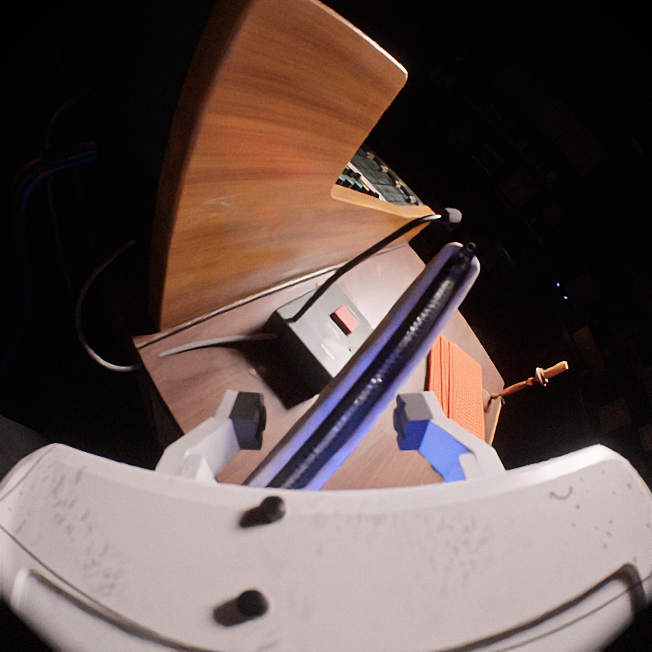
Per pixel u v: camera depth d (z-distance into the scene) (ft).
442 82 8.306
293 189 0.598
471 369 1.594
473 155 9.468
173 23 0.265
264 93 0.311
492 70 7.141
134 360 0.836
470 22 6.111
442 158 9.509
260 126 0.369
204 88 0.258
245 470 0.720
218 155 0.373
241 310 0.986
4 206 2.106
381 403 0.299
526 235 9.461
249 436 0.299
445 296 0.339
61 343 2.231
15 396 1.511
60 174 2.906
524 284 10.258
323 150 0.525
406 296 0.353
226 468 0.694
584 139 6.099
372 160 1.881
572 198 7.571
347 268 0.729
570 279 7.888
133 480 0.170
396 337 0.323
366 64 0.343
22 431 0.520
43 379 1.948
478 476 0.208
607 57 2.254
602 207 6.833
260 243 0.733
